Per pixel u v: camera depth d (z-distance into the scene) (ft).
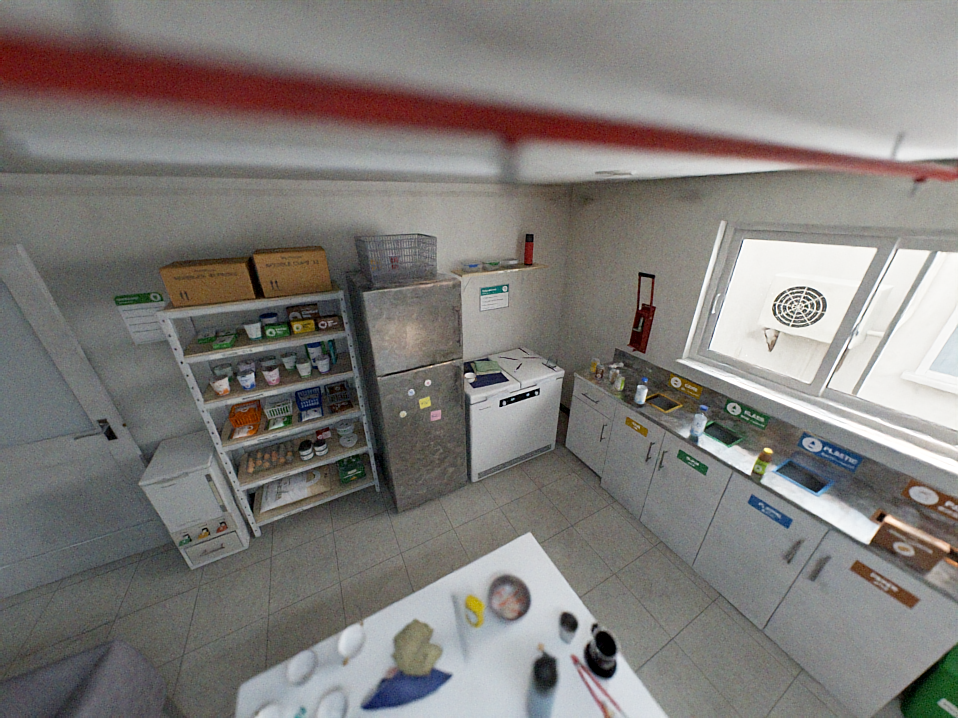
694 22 0.953
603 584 6.797
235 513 7.205
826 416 5.771
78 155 2.337
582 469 9.737
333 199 7.058
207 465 6.401
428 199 7.978
